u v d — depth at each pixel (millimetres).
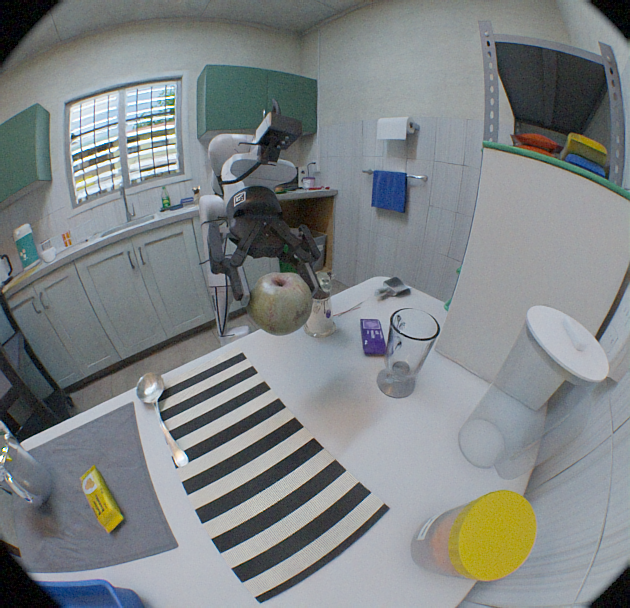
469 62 622
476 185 1015
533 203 212
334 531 181
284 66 1379
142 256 1061
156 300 1226
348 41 1016
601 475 61
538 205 207
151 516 154
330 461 265
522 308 277
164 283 1233
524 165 199
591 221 147
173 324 1379
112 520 116
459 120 892
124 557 81
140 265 1071
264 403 343
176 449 247
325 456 271
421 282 1578
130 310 1120
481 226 292
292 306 224
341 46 1082
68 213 858
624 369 103
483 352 357
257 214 272
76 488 128
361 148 1490
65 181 737
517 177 215
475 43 506
